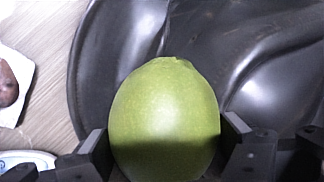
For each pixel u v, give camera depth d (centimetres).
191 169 12.4
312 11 18.8
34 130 25.6
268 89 19.2
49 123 26.1
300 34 17.6
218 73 18.1
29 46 24.5
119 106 13.0
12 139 24.9
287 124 19.4
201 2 25.0
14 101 22.6
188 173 12.4
